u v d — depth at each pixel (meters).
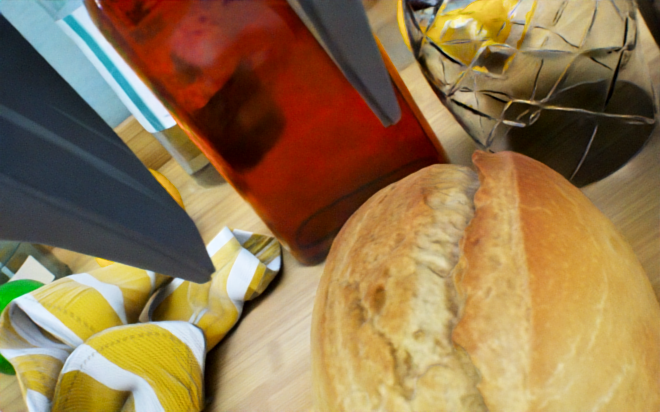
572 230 0.169
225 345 0.336
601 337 0.150
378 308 0.170
